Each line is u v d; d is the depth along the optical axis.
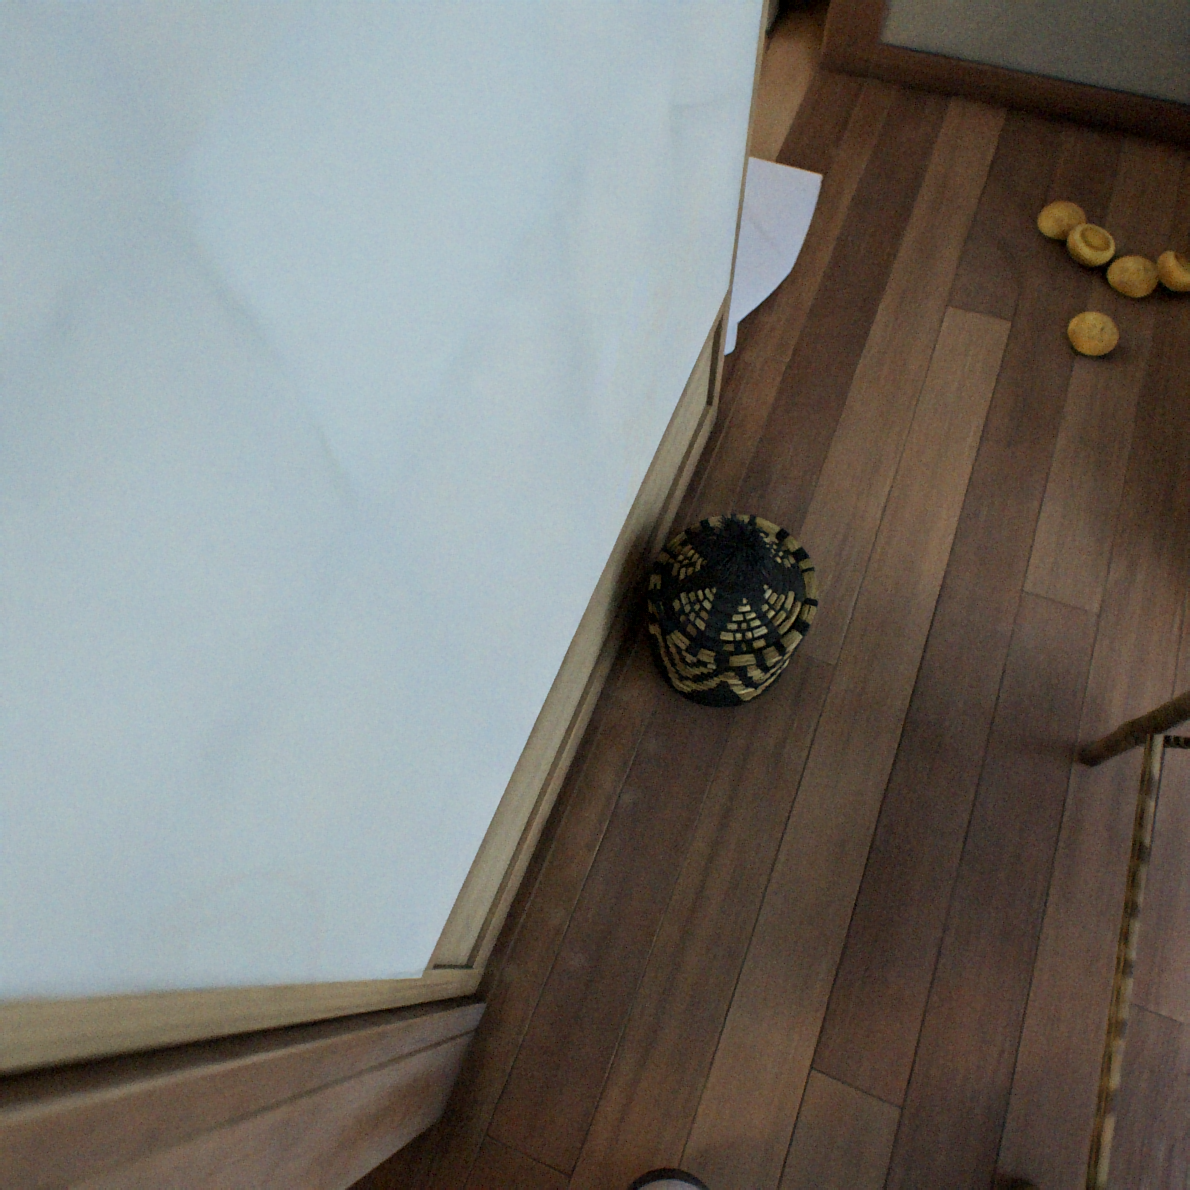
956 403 1.266
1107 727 1.056
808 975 0.958
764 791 1.045
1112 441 1.225
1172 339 1.294
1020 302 1.338
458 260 0.357
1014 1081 0.905
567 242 0.468
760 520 0.988
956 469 1.219
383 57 0.268
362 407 0.324
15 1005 0.254
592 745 1.080
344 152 0.265
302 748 0.372
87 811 0.255
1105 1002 0.932
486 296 0.394
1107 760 1.005
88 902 0.270
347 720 0.405
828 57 1.565
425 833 0.584
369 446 0.339
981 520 1.183
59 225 0.185
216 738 0.307
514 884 0.980
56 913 0.257
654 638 1.014
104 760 0.255
